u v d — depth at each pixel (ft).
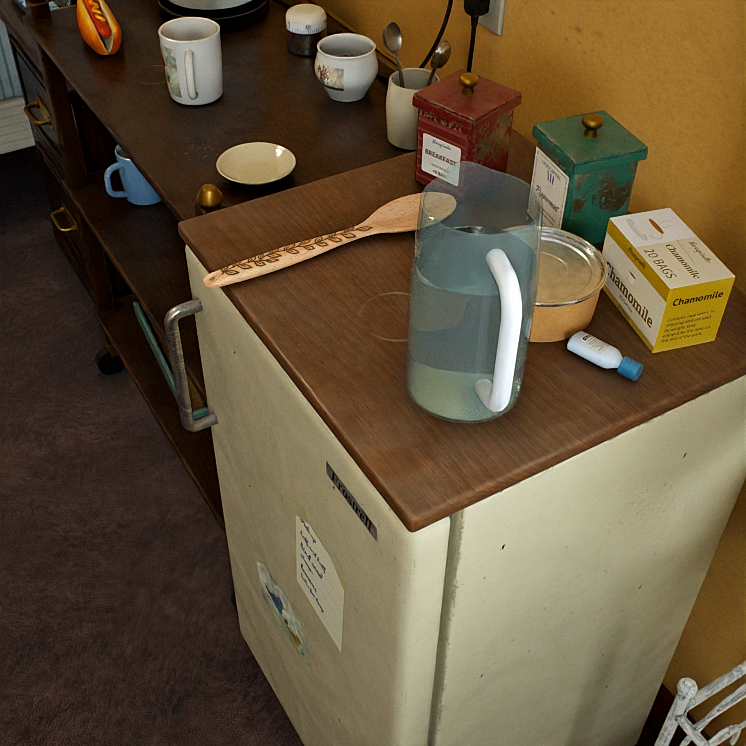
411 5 4.711
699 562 3.701
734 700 2.865
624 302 3.023
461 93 3.381
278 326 2.997
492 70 4.318
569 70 3.872
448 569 2.775
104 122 4.374
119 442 6.390
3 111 7.460
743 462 3.337
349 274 3.197
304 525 3.324
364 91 4.488
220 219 3.431
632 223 2.993
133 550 5.744
